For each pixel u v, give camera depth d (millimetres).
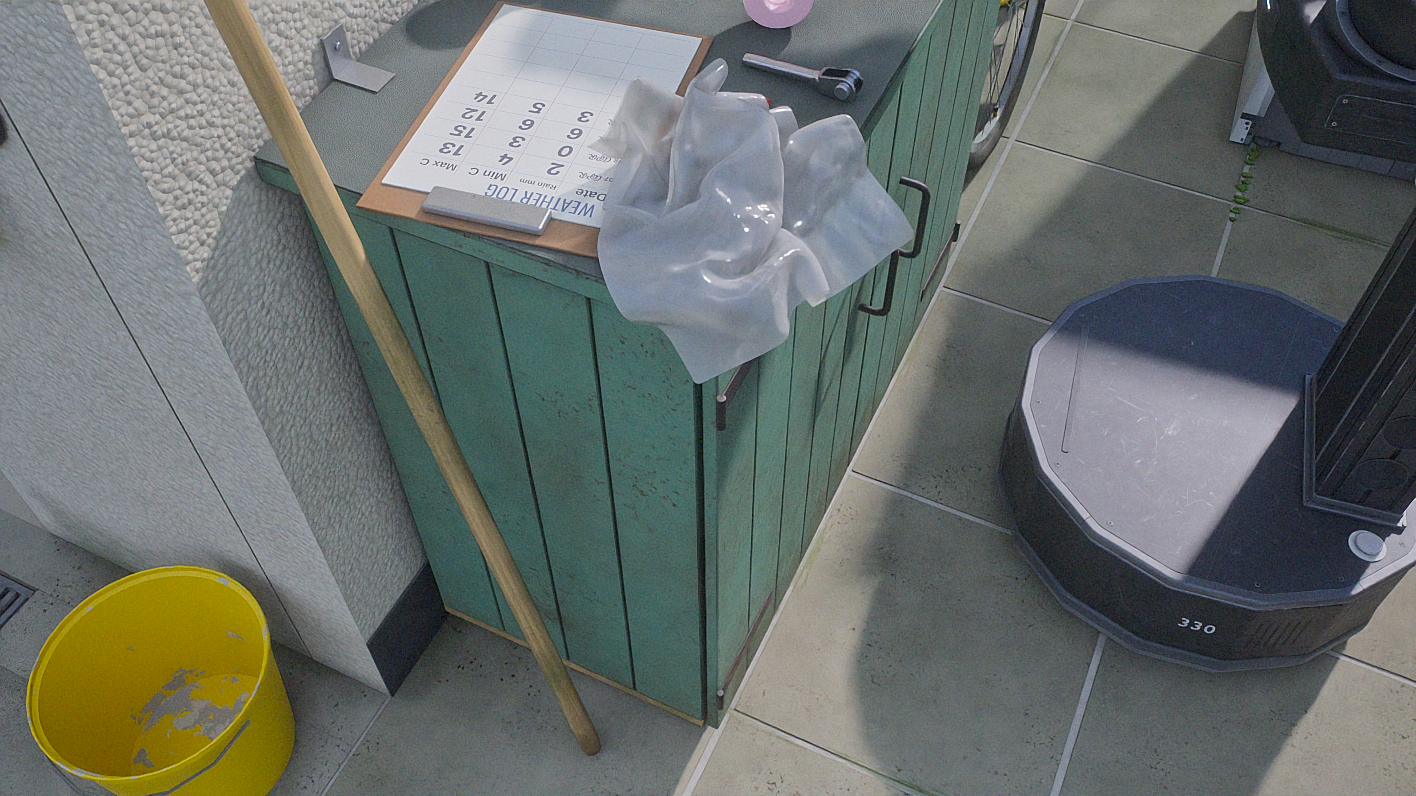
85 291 1221
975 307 2239
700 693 1588
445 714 1750
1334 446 1620
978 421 2074
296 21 1112
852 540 1929
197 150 1054
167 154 1024
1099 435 1740
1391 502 1626
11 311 1346
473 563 1609
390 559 1627
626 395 1158
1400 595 1861
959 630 1829
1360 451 1574
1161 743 1717
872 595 1867
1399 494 1611
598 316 1086
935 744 1718
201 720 1743
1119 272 2292
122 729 1694
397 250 1156
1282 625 1624
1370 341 1576
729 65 1191
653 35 1213
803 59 1197
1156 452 1720
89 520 1799
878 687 1773
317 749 1719
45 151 1050
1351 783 1679
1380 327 1550
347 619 1602
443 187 1064
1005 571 1892
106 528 1790
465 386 1281
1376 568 1601
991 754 1709
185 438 1390
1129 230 2362
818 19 1238
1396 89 1068
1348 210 2394
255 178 1133
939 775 1690
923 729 1732
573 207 1057
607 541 1393
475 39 1213
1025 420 1759
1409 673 1781
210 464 1415
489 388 1262
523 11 1239
